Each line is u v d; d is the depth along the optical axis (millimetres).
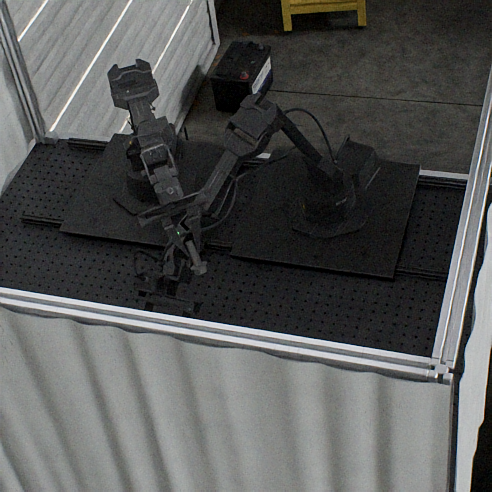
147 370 1459
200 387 1443
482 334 1682
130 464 1669
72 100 3264
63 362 1517
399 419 1338
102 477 1745
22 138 2758
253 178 2573
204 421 1506
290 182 2502
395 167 2485
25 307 1472
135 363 1456
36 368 1558
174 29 4070
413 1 4596
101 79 3455
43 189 2664
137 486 1714
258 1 4788
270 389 1399
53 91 3138
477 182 1527
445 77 4164
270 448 1511
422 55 4295
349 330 2176
